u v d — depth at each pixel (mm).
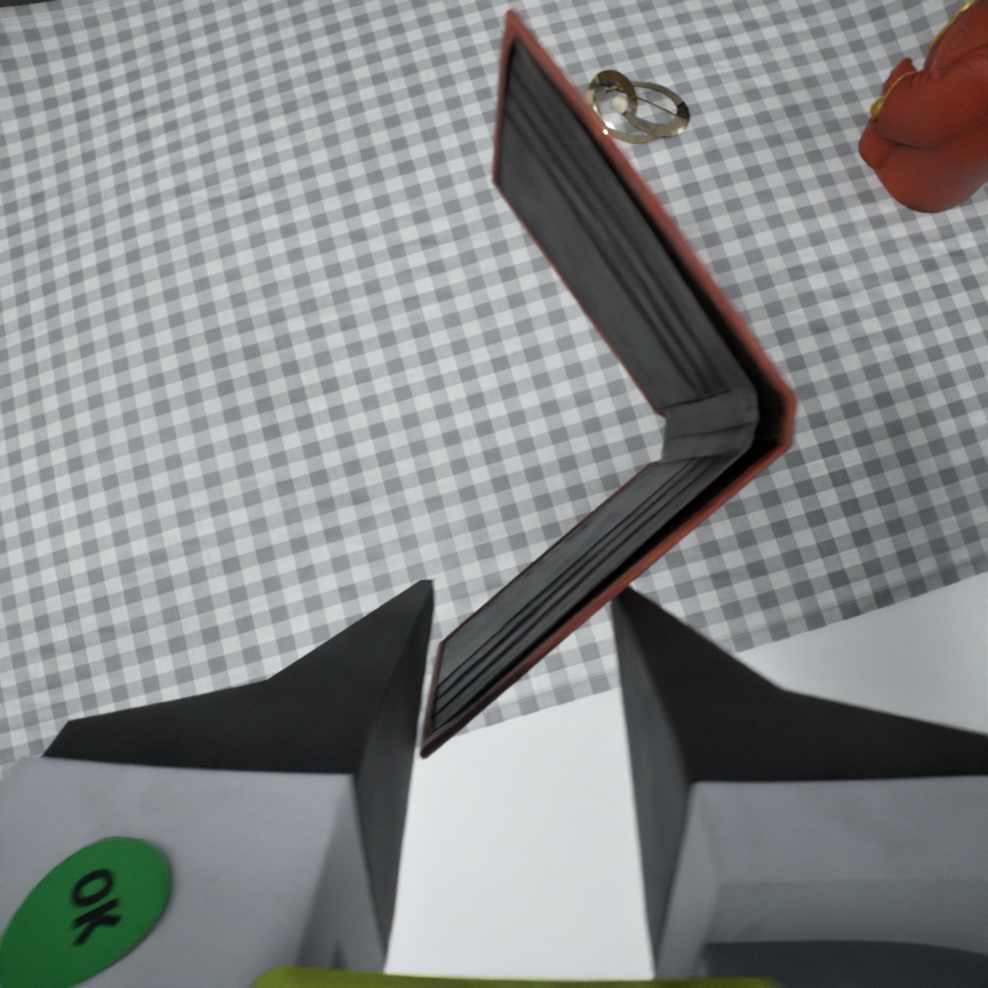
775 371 111
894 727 77
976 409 282
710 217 302
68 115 331
